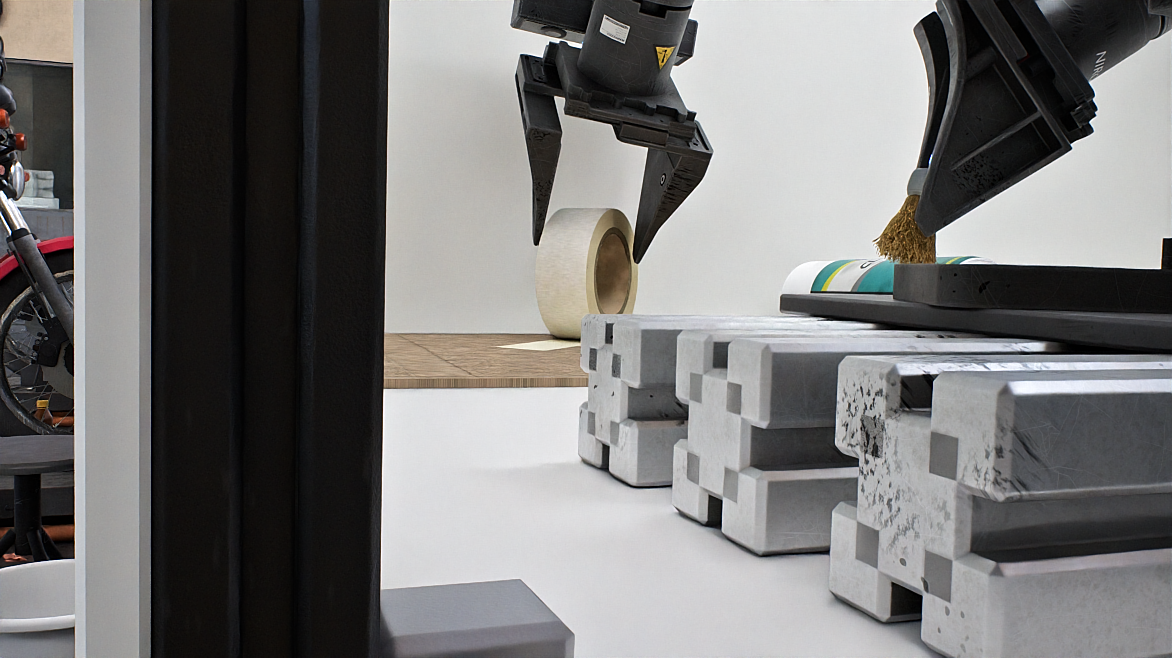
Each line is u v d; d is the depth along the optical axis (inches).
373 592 3.93
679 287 32.93
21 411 114.08
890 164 35.21
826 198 34.48
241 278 3.72
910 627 6.46
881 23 34.72
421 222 30.10
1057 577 5.62
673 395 10.54
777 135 33.72
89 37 3.47
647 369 10.12
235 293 3.70
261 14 3.81
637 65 24.92
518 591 4.65
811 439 8.24
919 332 9.71
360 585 3.90
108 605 3.61
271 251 3.88
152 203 3.61
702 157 25.51
